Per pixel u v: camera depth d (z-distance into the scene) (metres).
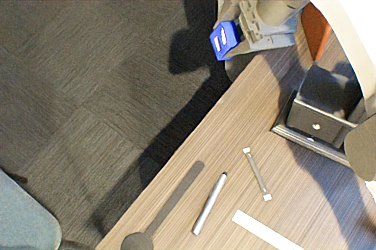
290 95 0.797
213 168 0.756
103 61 1.821
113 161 1.582
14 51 1.902
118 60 1.815
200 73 1.738
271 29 0.604
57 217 1.496
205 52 1.789
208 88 1.698
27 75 1.826
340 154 0.725
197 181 0.747
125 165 1.569
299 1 0.540
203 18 1.883
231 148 0.772
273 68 0.849
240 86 0.836
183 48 1.811
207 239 0.695
